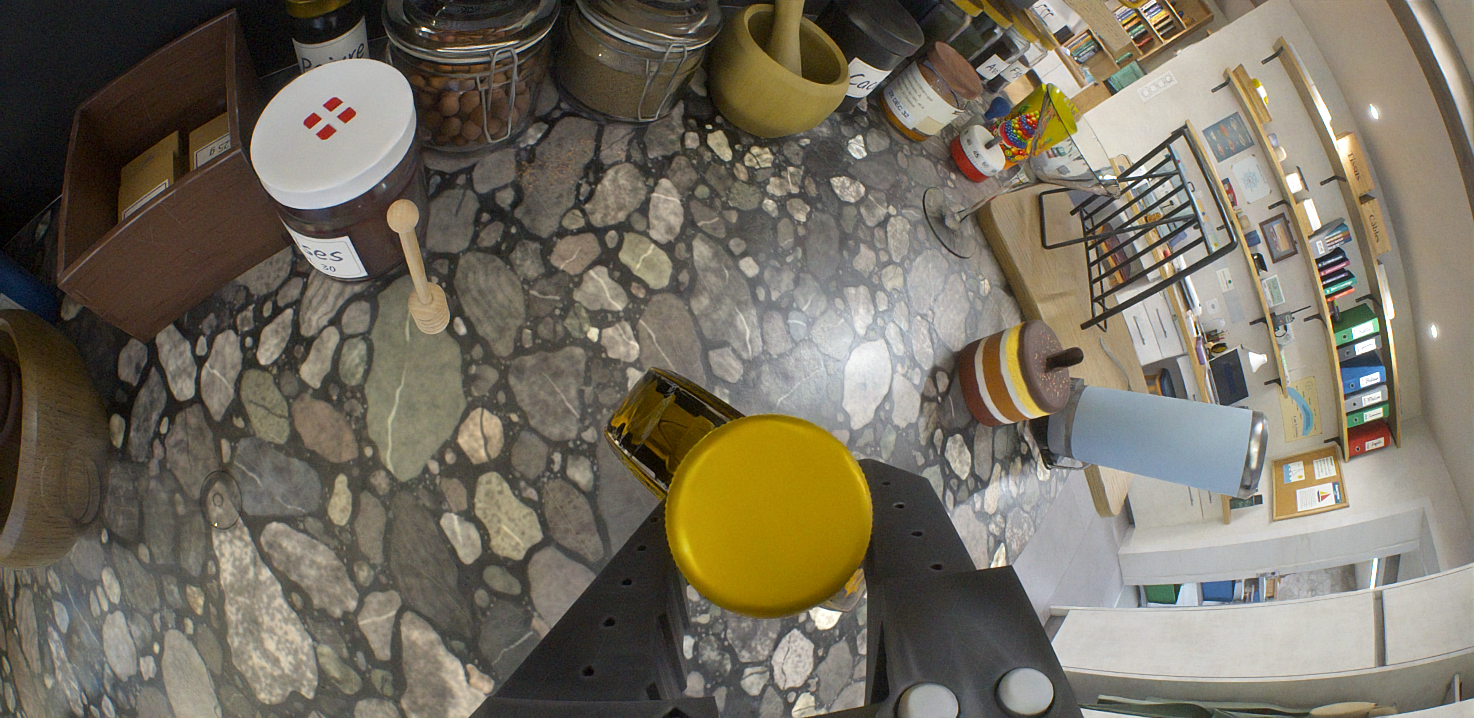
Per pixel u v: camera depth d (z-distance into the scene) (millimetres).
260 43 165
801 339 338
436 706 177
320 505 178
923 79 413
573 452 249
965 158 502
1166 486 2096
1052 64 3457
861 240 396
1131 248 2325
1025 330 359
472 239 249
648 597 69
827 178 398
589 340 269
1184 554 1861
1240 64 1170
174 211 106
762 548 58
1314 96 875
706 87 364
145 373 130
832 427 331
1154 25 2571
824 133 415
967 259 470
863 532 59
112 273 87
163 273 120
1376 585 1406
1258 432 242
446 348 230
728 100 330
